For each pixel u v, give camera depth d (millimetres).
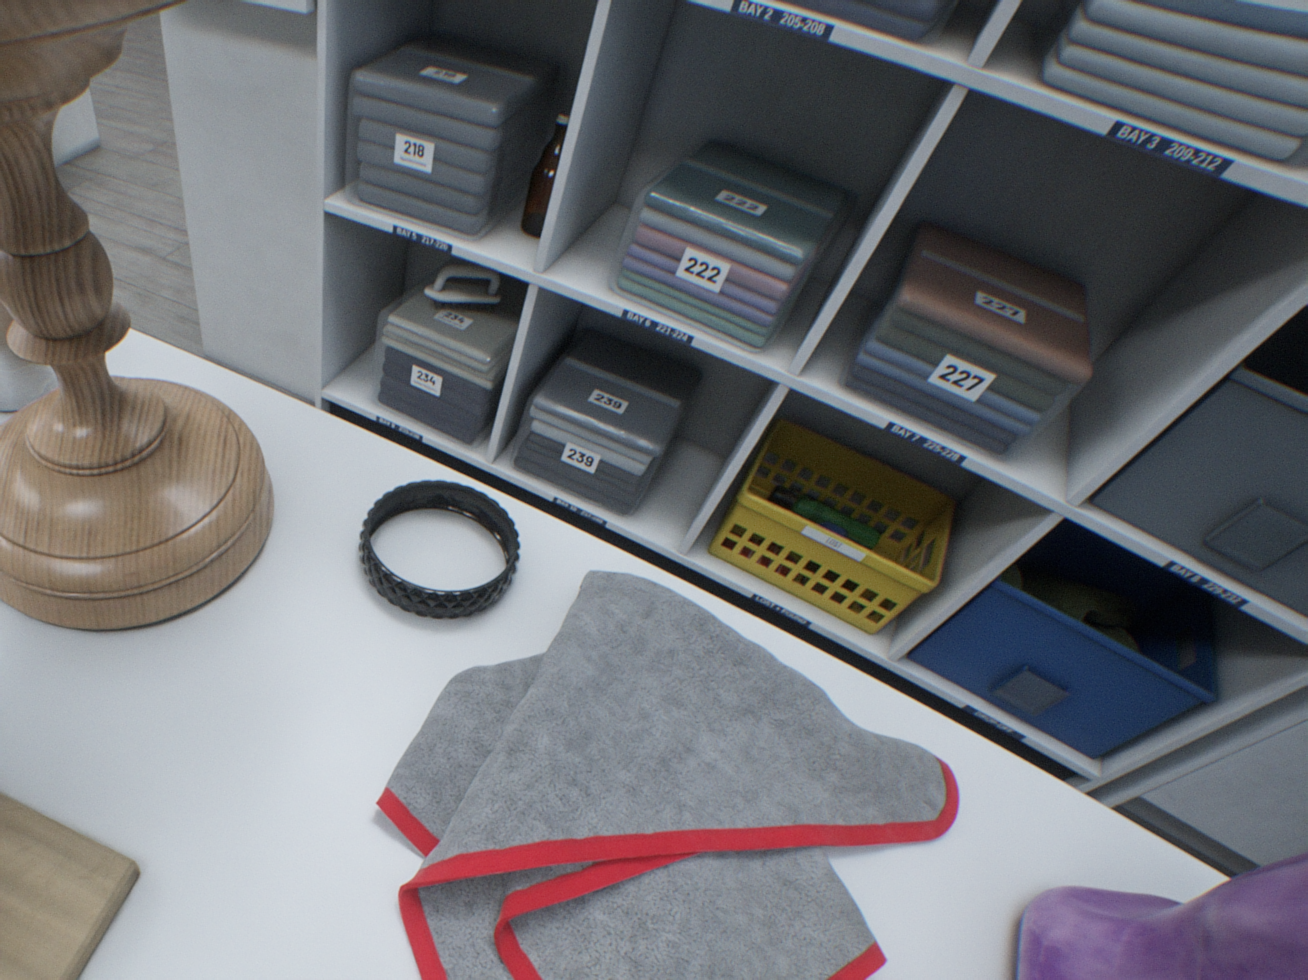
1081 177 901
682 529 1466
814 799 253
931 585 1192
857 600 1307
